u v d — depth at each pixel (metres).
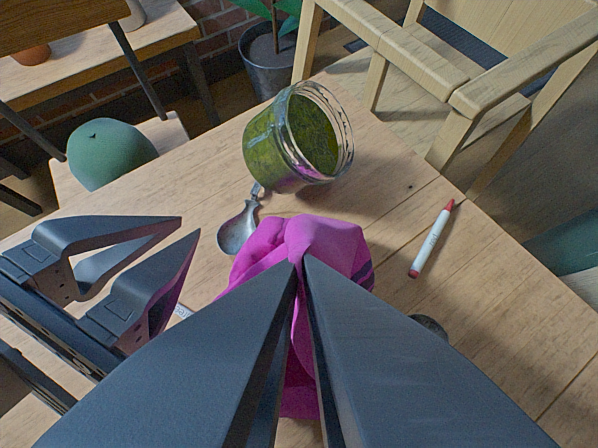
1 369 0.098
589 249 0.392
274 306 0.059
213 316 0.054
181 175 0.294
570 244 0.473
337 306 0.058
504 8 0.510
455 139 0.383
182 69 1.208
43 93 0.803
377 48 0.383
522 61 0.340
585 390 0.209
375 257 0.254
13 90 0.784
